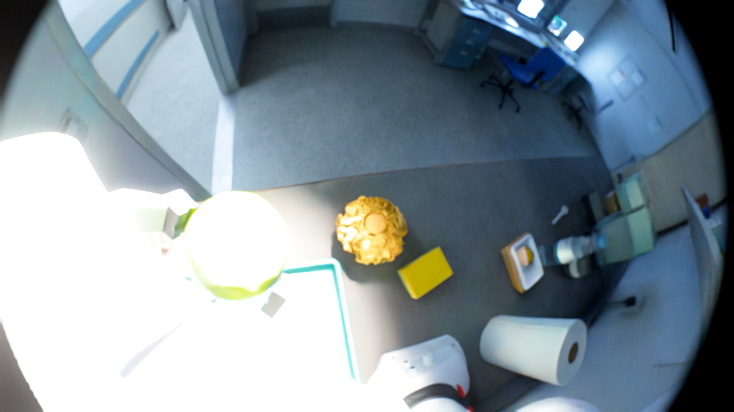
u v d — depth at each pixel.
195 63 1.638
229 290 0.076
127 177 0.374
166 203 0.078
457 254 0.441
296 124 1.533
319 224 0.417
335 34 2.019
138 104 1.390
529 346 0.255
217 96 1.526
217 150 1.372
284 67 1.726
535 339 0.253
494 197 0.506
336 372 0.330
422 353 0.355
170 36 1.797
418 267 0.389
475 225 0.470
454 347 0.367
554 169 0.607
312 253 0.398
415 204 0.462
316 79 1.718
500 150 1.807
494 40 2.383
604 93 1.956
